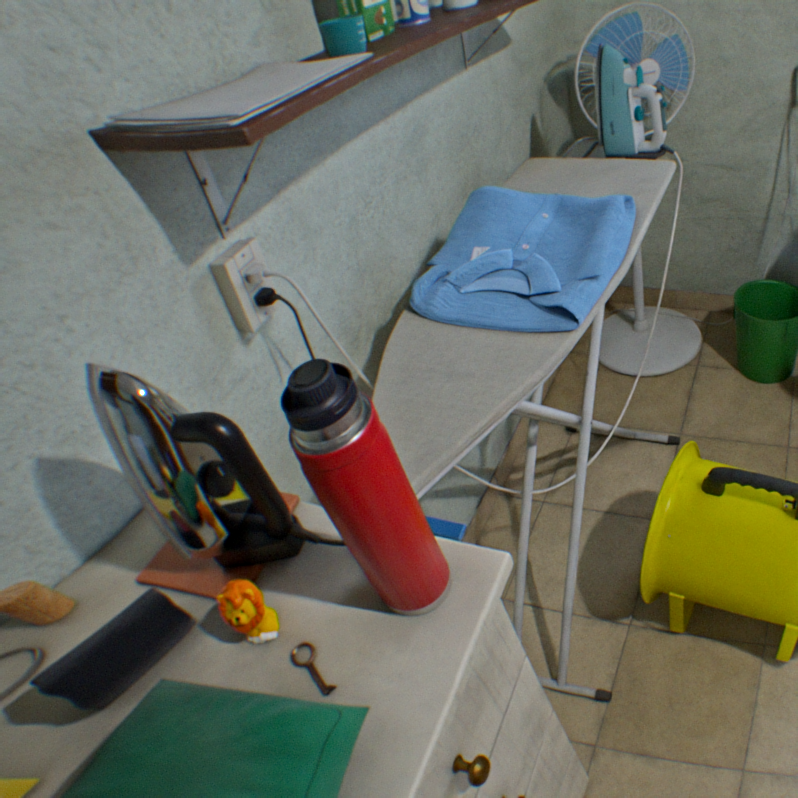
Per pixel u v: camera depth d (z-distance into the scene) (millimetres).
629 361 2231
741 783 1196
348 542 480
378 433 448
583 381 2207
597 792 1196
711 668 1419
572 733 1307
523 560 1397
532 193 1201
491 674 615
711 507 1304
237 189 758
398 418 818
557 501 1825
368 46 812
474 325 960
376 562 492
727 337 2349
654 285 2462
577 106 2041
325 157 935
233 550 562
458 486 1596
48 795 442
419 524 512
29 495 559
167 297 672
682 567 1301
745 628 1495
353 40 739
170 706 409
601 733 1306
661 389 2157
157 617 492
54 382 564
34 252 541
